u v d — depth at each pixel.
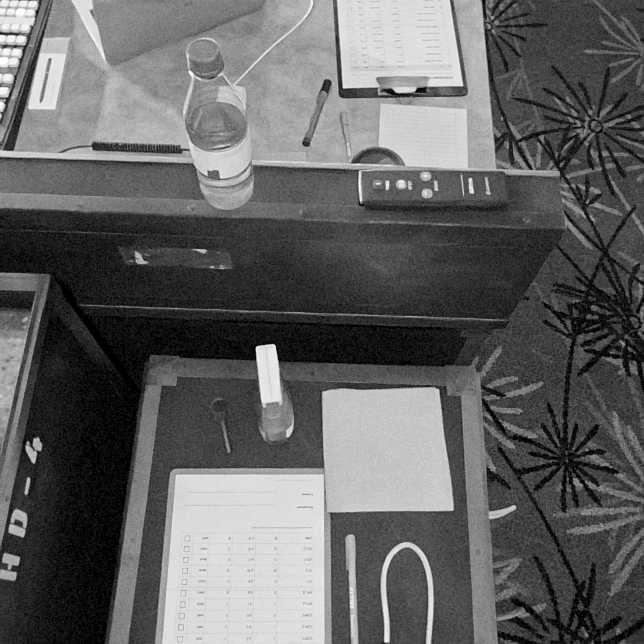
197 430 1.031
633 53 2.283
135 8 1.097
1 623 0.773
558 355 1.839
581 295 1.913
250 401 1.051
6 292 0.898
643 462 1.726
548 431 1.754
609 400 1.790
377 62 1.250
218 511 0.979
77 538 1.013
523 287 0.953
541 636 1.559
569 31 2.317
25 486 0.824
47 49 1.217
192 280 0.964
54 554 0.925
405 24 1.290
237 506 0.982
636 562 1.628
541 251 0.864
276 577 0.945
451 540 0.973
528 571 1.615
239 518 0.976
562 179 2.071
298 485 0.996
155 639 0.915
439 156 1.163
